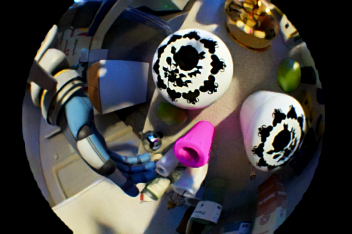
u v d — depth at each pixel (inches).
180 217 12.53
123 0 3.29
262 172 5.57
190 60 3.05
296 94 2.43
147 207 12.71
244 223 2.84
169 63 3.51
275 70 3.28
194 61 3.00
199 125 6.70
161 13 33.11
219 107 6.70
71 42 37.68
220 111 6.75
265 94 3.09
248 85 5.01
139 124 72.49
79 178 29.69
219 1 2.73
